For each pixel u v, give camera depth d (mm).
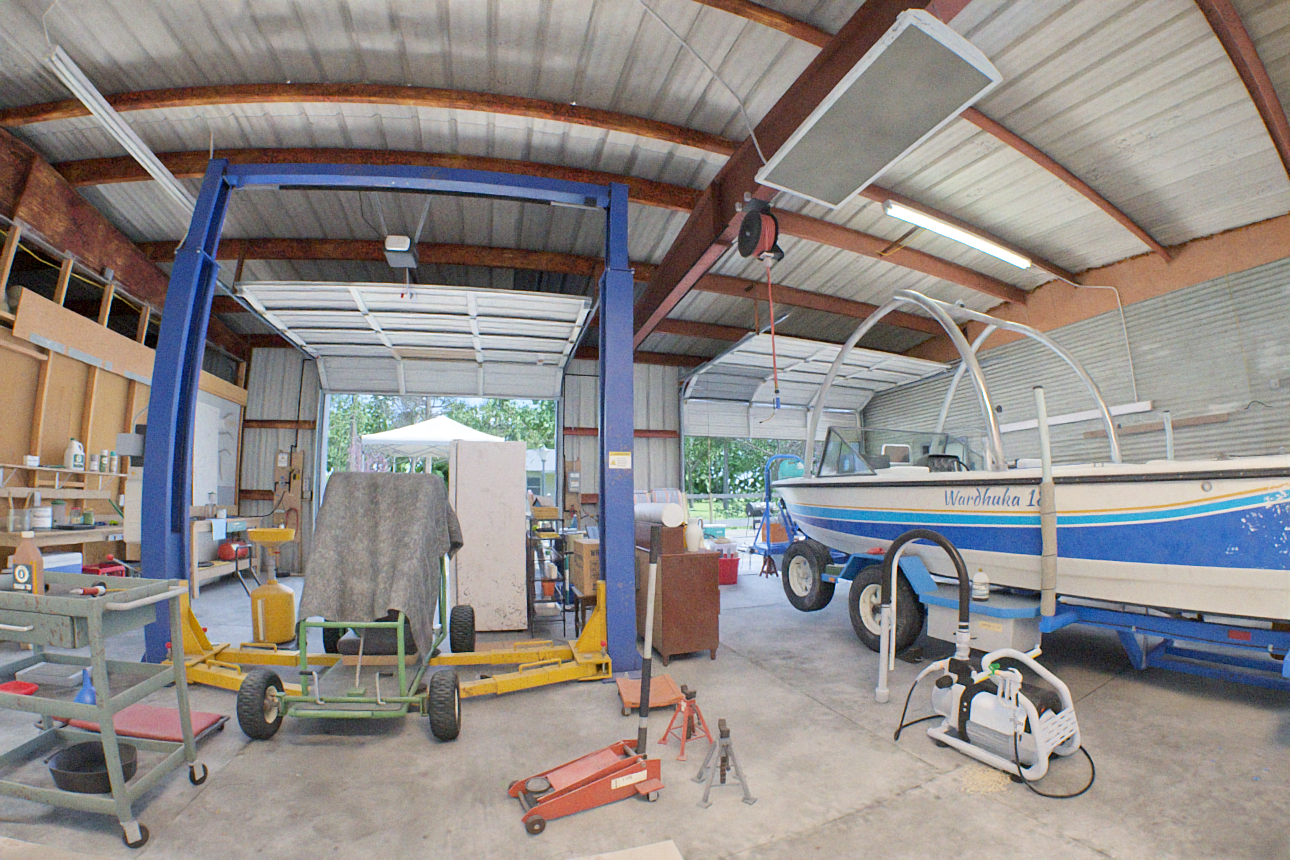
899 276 5677
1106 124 2466
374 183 2936
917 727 2014
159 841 945
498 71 2670
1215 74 1662
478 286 5722
